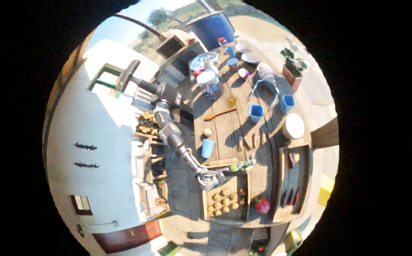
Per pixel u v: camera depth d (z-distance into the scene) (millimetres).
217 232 1009
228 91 494
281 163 263
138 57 1662
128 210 1165
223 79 520
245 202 340
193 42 868
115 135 1309
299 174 192
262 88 358
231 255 651
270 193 287
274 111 321
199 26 350
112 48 799
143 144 1776
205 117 564
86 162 750
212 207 447
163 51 1056
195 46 942
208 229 1119
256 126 385
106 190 953
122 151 1397
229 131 474
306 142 184
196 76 625
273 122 326
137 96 539
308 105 201
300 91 236
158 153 1996
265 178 323
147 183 1718
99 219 578
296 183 194
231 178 425
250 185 365
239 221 321
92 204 609
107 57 817
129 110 1593
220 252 806
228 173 322
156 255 1007
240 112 443
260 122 372
